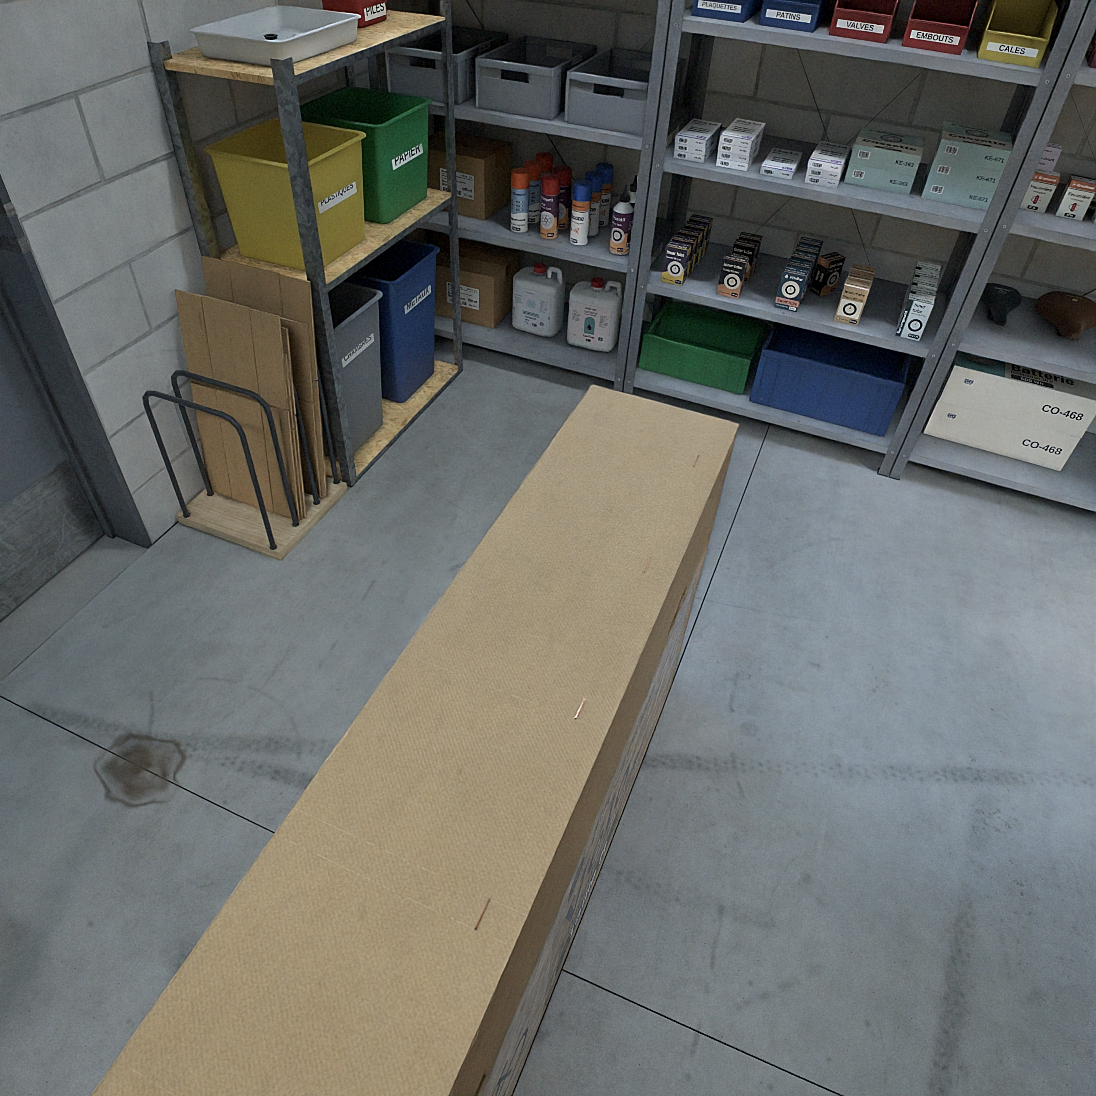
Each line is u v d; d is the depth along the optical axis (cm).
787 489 269.3
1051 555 250.6
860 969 159.5
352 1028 76.0
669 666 177.4
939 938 164.3
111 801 179.6
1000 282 262.0
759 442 287.9
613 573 121.6
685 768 191.7
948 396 263.1
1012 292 250.8
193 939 159.0
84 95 174.0
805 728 201.0
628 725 127.1
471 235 281.1
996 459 266.4
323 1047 74.7
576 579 120.4
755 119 260.6
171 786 183.0
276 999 77.5
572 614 115.3
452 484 264.6
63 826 174.7
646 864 174.2
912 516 261.7
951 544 252.6
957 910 168.6
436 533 247.4
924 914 167.9
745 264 252.5
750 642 220.7
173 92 191.5
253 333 210.5
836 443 289.4
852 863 175.7
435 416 291.9
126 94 183.7
